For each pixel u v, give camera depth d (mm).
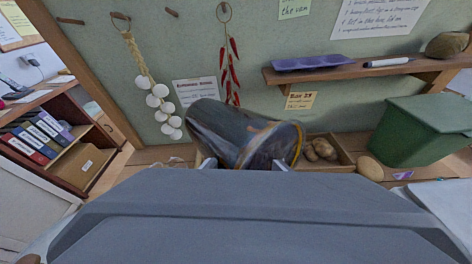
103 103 491
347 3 348
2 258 841
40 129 1121
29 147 1052
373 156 540
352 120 594
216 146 124
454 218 309
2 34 1153
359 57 432
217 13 355
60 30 368
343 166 463
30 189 1000
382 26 381
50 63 1469
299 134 139
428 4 355
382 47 416
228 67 401
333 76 372
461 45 344
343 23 374
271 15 360
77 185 1340
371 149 547
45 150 1134
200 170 59
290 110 553
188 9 349
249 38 391
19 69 1251
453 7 359
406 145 430
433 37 403
